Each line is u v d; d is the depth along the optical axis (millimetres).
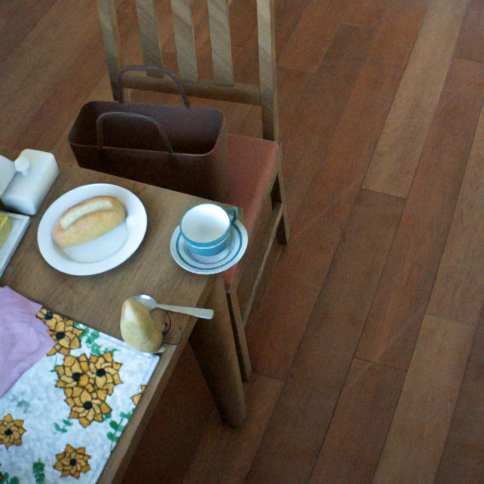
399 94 2607
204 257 1283
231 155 1837
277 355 2016
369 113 2556
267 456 1838
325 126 2526
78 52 2828
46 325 1209
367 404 1916
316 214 2303
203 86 1831
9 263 1294
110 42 1807
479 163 2402
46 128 2582
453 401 1907
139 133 1740
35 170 1367
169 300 1238
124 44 2840
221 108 2599
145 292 1249
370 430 1870
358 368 1982
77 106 2642
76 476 1044
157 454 1847
